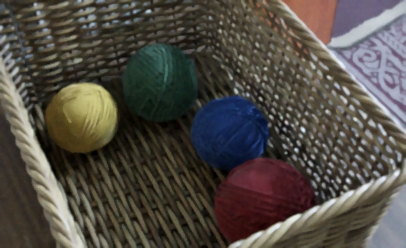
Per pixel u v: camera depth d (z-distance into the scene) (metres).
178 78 0.563
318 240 0.426
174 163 0.575
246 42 0.603
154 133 0.598
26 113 0.581
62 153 0.584
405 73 1.810
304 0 1.301
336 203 0.394
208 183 0.559
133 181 0.563
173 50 0.577
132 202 0.545
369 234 0.476
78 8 0.589
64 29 0.594
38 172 0.415
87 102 0.545
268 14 0.551
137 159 0.576
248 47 0.598
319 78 0.505
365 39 1.905
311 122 0.536
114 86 0.643
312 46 0.498
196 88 0.589
